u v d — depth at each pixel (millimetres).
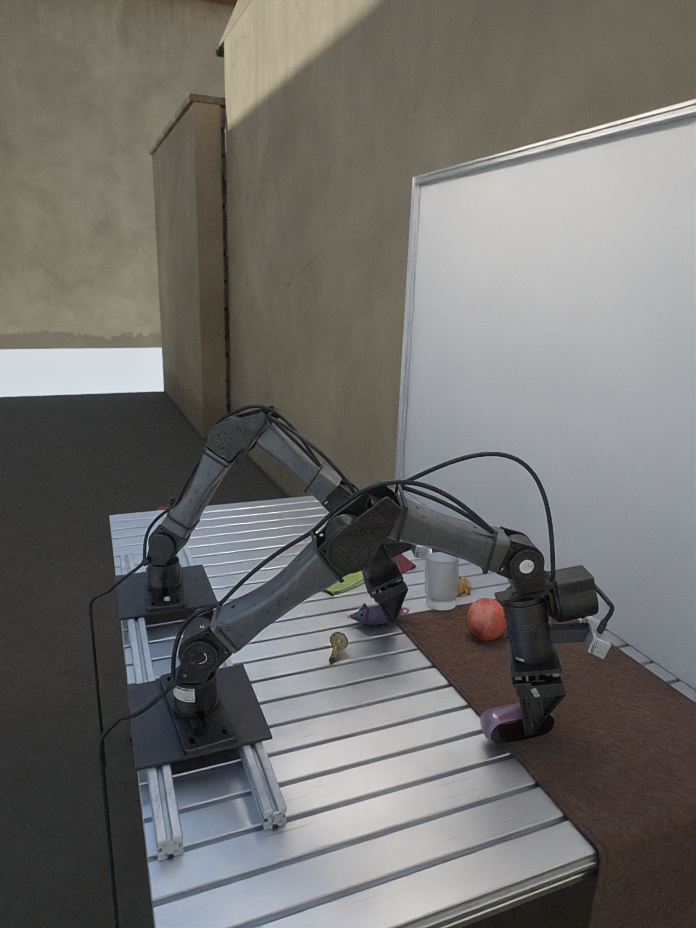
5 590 2935
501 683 1109
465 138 2115
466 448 1746
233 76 4706
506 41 1888
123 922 1459
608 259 1225
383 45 2577
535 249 1419
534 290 1433
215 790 864
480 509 1705
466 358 1712
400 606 1252
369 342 2926
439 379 1853
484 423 1657
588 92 1616
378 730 1001
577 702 1065
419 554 1205
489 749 957
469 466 1739
